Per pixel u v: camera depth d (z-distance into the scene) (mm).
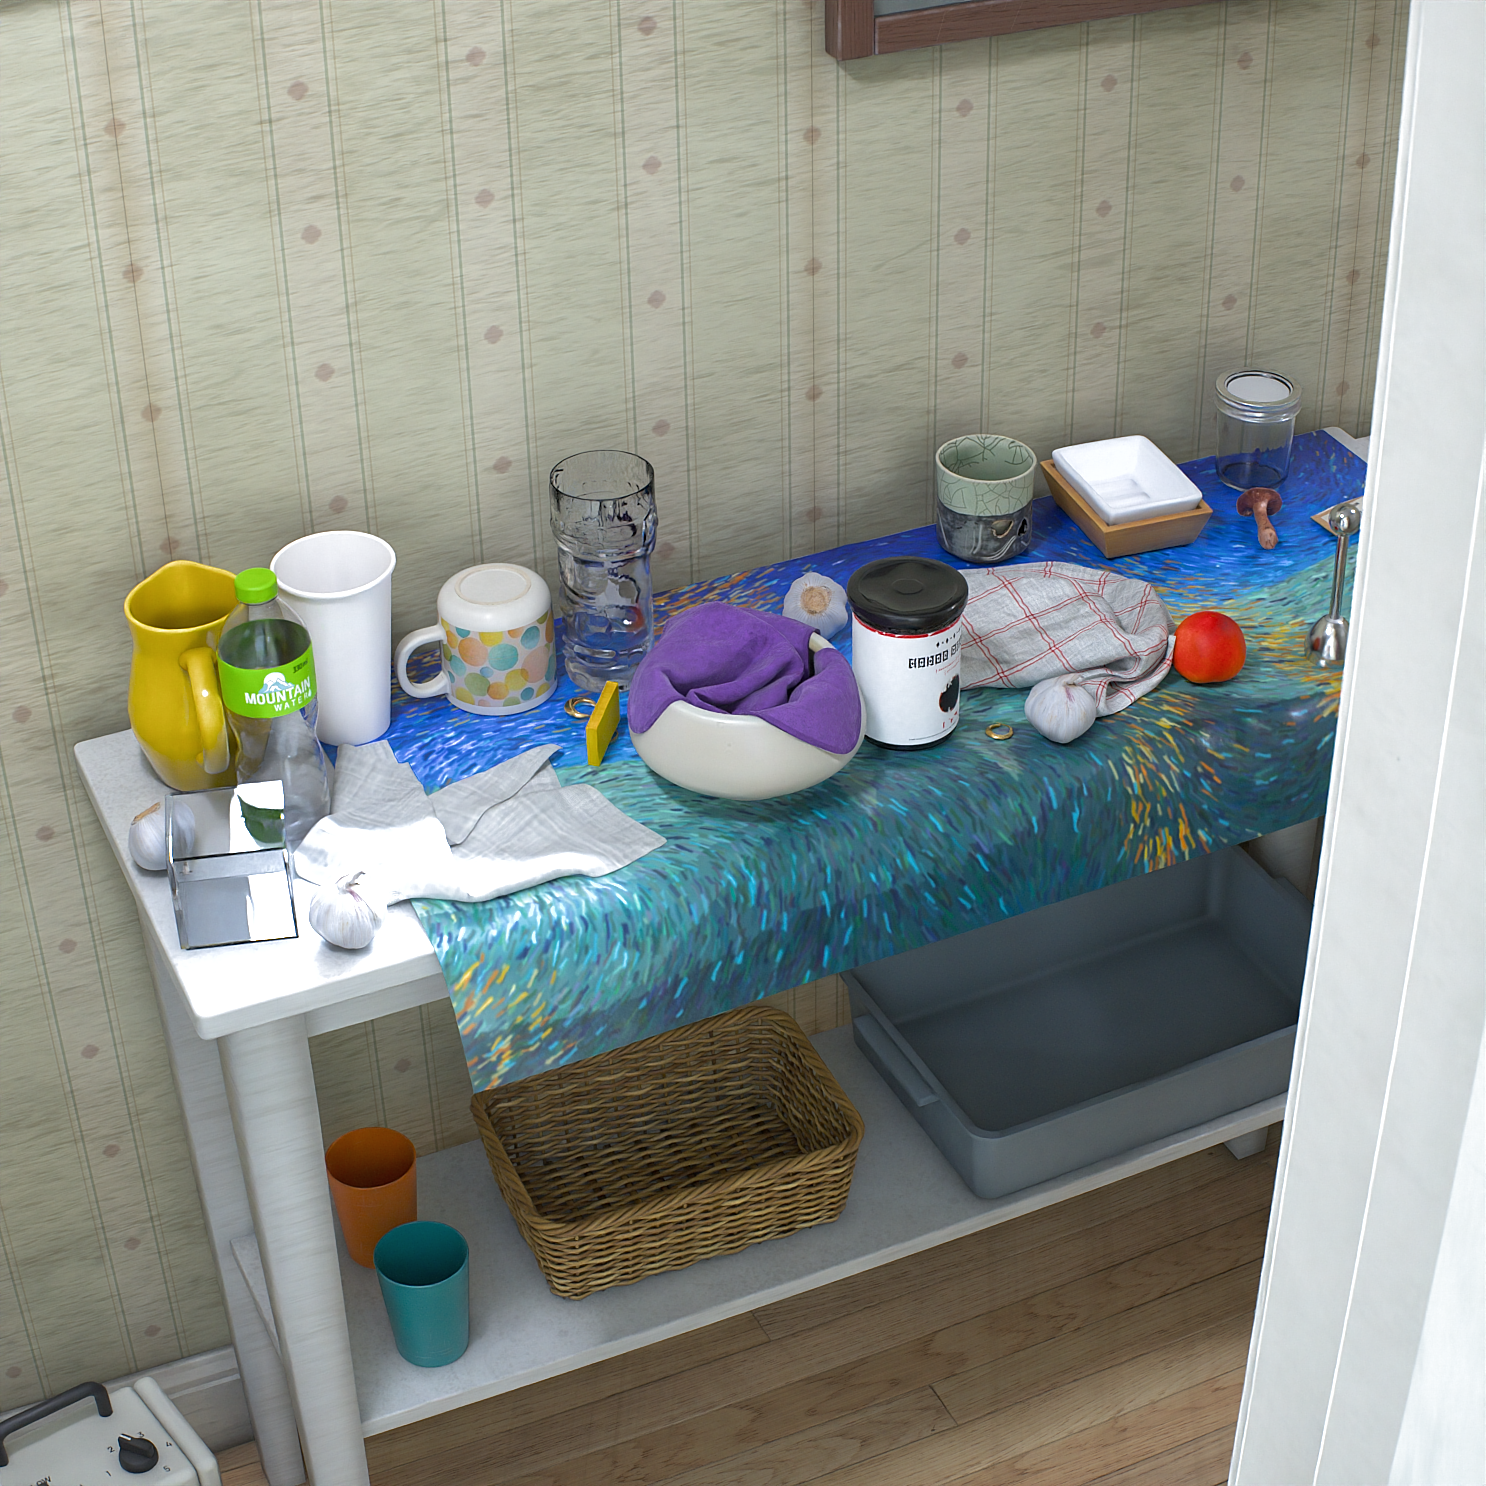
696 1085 2359
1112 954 2553
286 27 1833
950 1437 2504
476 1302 2206
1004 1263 2689
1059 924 2514
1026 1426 2512
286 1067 1860
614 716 2017
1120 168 2191
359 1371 2144
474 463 2082
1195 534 2232
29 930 2127
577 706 2060
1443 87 580
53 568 1974
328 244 1934
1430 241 601
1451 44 573
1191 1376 2557
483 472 2090
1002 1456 2483
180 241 1883
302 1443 2115
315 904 1819
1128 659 2067
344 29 1852
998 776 1977
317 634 1960
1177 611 2159
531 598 2025
